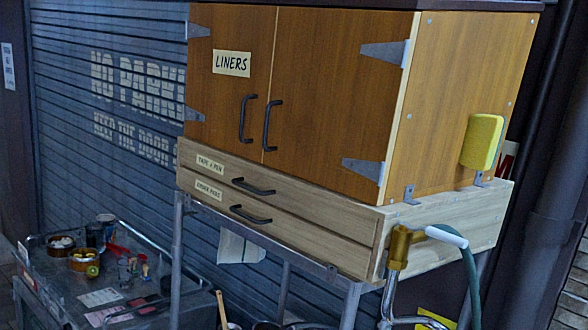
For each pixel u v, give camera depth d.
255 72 1.121
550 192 1.058
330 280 1.044
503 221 1.188
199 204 1.366
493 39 0.938
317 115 1.008
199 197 1.388
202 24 1.232
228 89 1.202
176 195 1.444
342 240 1.006
